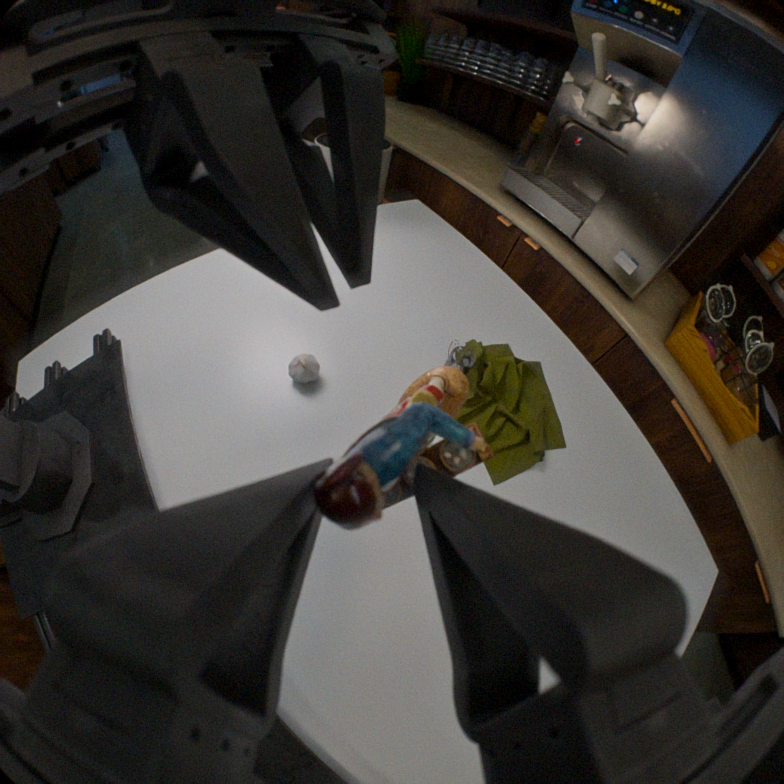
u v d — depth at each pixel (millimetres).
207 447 400
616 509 467
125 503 294
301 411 456
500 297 668
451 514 62
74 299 1323
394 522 404
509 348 594
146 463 365
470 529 52
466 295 646
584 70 399
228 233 72
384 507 121
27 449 211
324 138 695
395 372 518
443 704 283
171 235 1720
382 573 368
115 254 1561
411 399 102
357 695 277
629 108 381
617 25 216
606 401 586
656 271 512
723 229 602
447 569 64
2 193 619
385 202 1114
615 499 477
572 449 511
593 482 486
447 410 167
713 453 474
